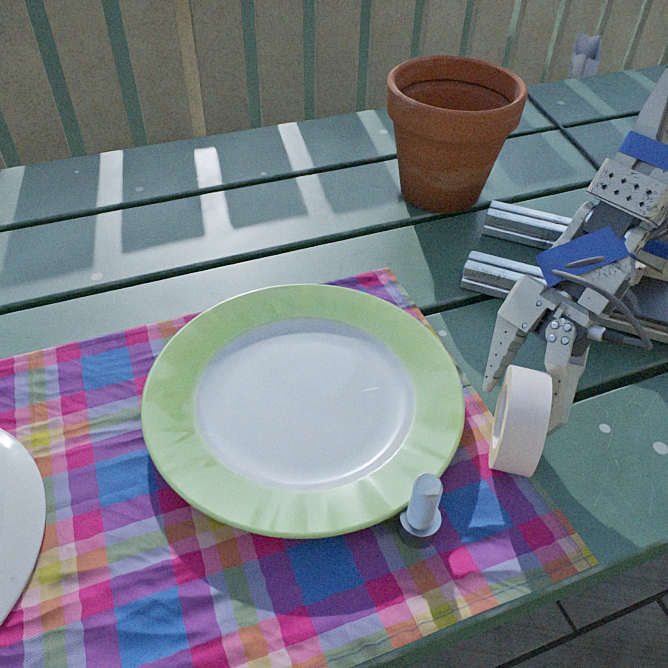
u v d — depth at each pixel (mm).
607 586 1165
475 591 431
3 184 780
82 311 621
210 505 446
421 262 687
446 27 1360
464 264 687
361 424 519
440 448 486
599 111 960
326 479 480
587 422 537
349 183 798
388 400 538
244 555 446
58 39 1102
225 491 458
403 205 765
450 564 444
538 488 489
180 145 857
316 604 422
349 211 754
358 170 821
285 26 1232
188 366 545
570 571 442
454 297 648
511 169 832
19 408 533
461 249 706
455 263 688
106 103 1207
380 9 1279
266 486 466
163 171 809
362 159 842
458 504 478
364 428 516
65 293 641
